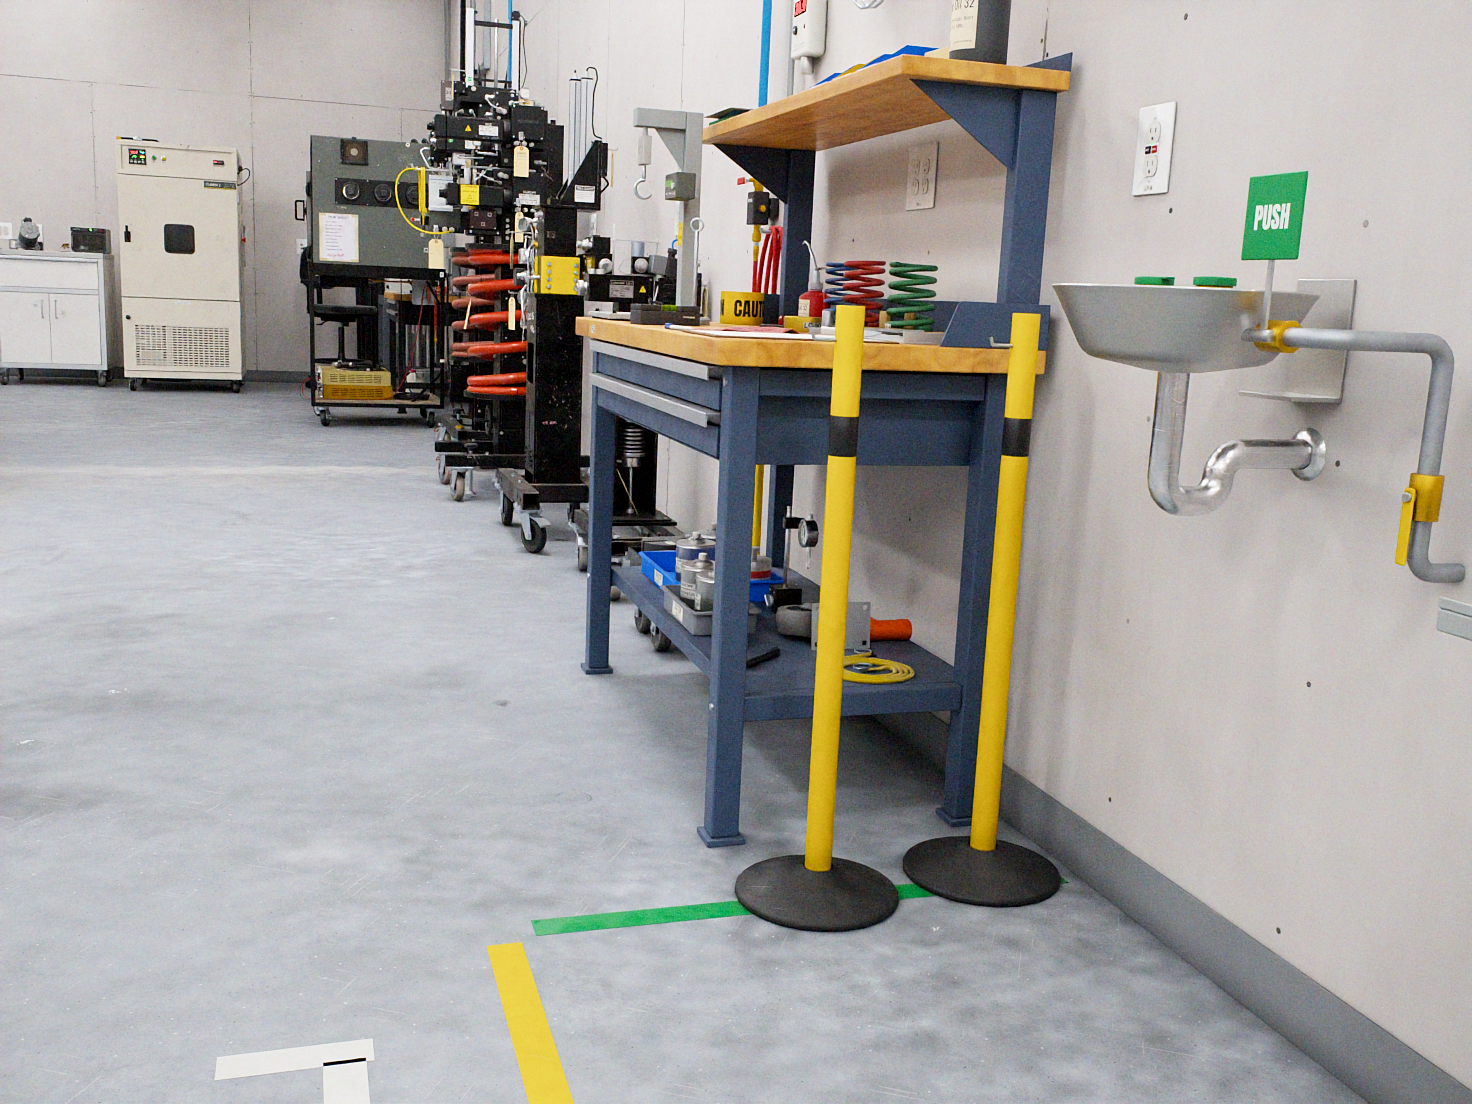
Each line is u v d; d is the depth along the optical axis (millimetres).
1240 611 1859
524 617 3846
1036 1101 1611
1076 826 2257
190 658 3288
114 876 2094
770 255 3544
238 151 11384
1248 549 1842
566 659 3431
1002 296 2278
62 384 10624
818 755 2081
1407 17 1566
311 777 2544
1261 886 1826
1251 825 1843
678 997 1811
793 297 3329
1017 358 2080
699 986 1842
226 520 5136
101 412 8723
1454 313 1507
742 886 2124
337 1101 1548
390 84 11644
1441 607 1115
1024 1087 1639
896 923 2056
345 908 2023
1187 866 1979
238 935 1926
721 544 2231
